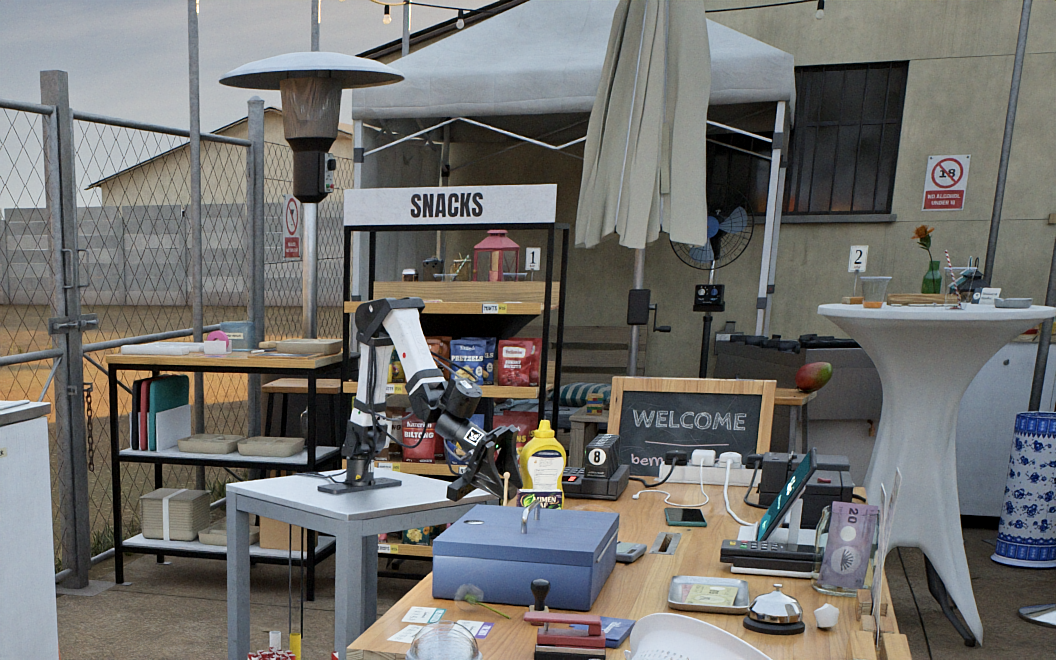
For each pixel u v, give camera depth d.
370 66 5.603
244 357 5.063
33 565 3.706
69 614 5.060
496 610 2.080
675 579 2.261
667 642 1.138
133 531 6.386
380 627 2.032
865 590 2.093
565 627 2.022
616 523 2.331
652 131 5.157
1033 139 7.374
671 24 5.168
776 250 7.907
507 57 6.620
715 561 2.423
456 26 8.243
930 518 4.562
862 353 5.354
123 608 5.136
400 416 5.158
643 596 2.192
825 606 1.997
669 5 5.160
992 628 4.756
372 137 6.960
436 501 2.924
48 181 4.994
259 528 5.495
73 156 5.034
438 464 4.893
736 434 4.661
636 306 5.523
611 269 8.359
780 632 1.970
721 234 7.653
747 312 8.137
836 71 7.712
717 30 6.318
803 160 7.894
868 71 7.609
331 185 6.027
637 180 5.235
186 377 5.512
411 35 8.424
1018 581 5.395
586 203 5.557
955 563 4.568
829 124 7.776
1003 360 6.103
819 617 1.987
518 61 6.559
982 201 7.539
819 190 7.904
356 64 5.583
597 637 1.840
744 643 1.074
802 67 7.723
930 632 4.716
